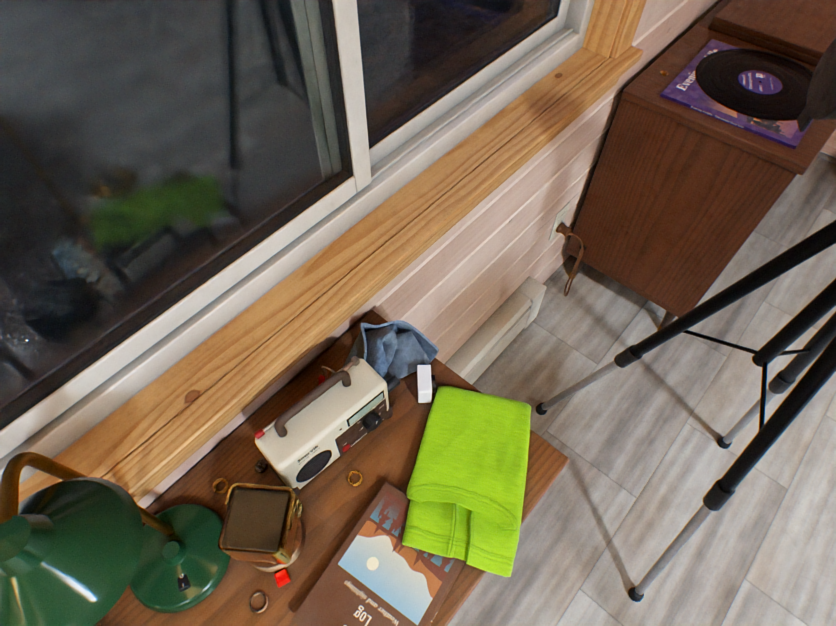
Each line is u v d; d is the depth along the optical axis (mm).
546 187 1334
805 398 811
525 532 1441
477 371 1600
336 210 848
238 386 721
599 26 1127
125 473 656
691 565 1390
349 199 862
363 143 799
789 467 1532
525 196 1254
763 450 901
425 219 893
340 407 727
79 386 645
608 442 1580
